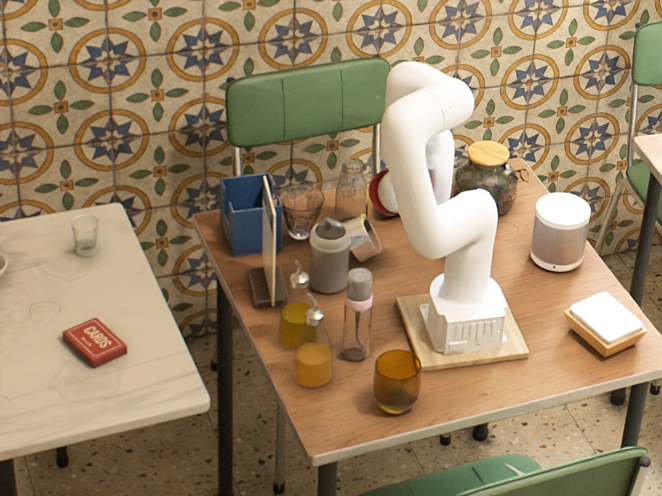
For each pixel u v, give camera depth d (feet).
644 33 12.426
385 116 8.442
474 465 9.861
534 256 9.990
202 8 11.079
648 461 8.421
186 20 11.072
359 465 11.731
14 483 9.476
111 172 11.461
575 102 13.159
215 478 11.422
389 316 9.403
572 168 13.552
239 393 12.182
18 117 10.881
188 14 11.054
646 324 9.685
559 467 8.223
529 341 9.395
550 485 8.225
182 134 11.564
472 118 12.743
